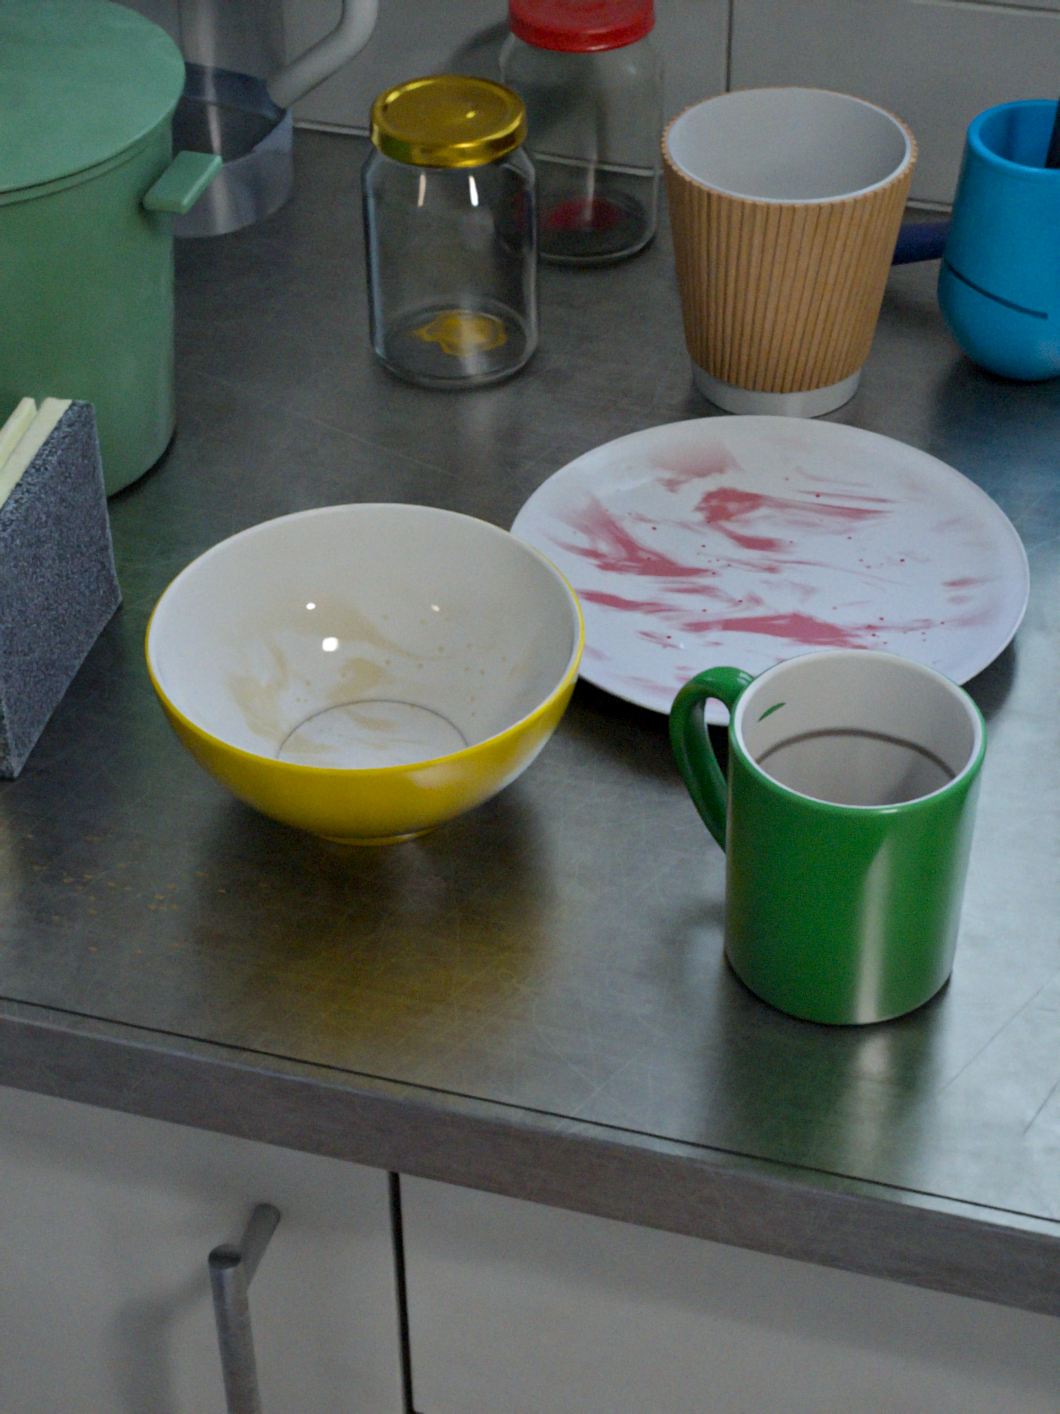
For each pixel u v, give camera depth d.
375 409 1.159
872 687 0.878
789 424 1.112
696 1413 0.963
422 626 0.995
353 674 0.994
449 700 0.985
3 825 0.956
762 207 1.069
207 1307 1.008
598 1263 0.927
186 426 1.151
